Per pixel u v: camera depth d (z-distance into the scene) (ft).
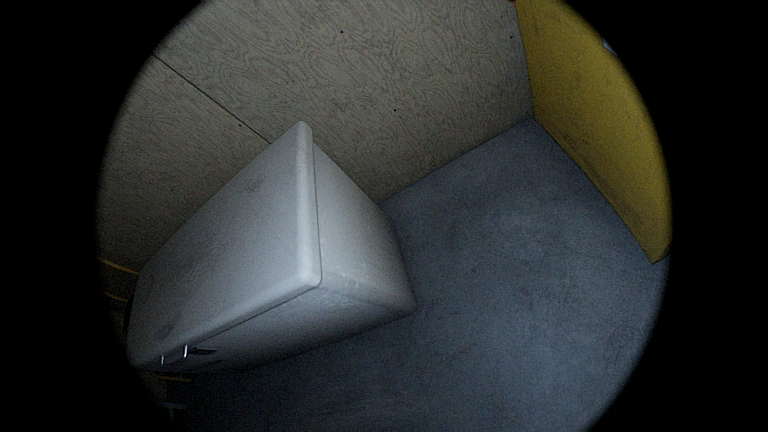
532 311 2.236
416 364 2.598
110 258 3.450
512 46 2.259
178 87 1.934
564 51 1.536
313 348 3.257
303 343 2.866
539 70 2.045
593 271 2.084
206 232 2.354
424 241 3.150
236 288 1.654
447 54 2.243
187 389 4.669
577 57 1.436
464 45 2.195
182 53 1.725
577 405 1.740
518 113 2.955
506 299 2.401
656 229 1.454
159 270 2.819
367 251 2.288
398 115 2.688
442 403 2.307
